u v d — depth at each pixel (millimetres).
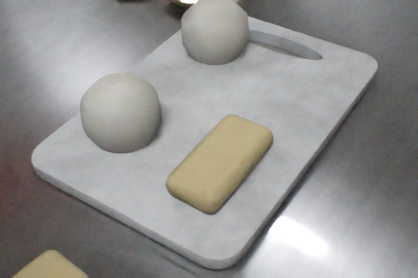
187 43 470
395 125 434
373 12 547
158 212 369
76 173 396
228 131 394
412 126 433
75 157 407
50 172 398
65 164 403
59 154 410
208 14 456
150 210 370
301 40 499
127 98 385
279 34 507
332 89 450
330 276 343
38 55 517
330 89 450
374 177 398
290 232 367
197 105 443
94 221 379
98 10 568
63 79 491
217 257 342
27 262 358
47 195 397
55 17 562
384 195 386
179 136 419
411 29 524
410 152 414
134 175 393
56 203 392
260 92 451
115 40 530
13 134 443
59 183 395
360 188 391
